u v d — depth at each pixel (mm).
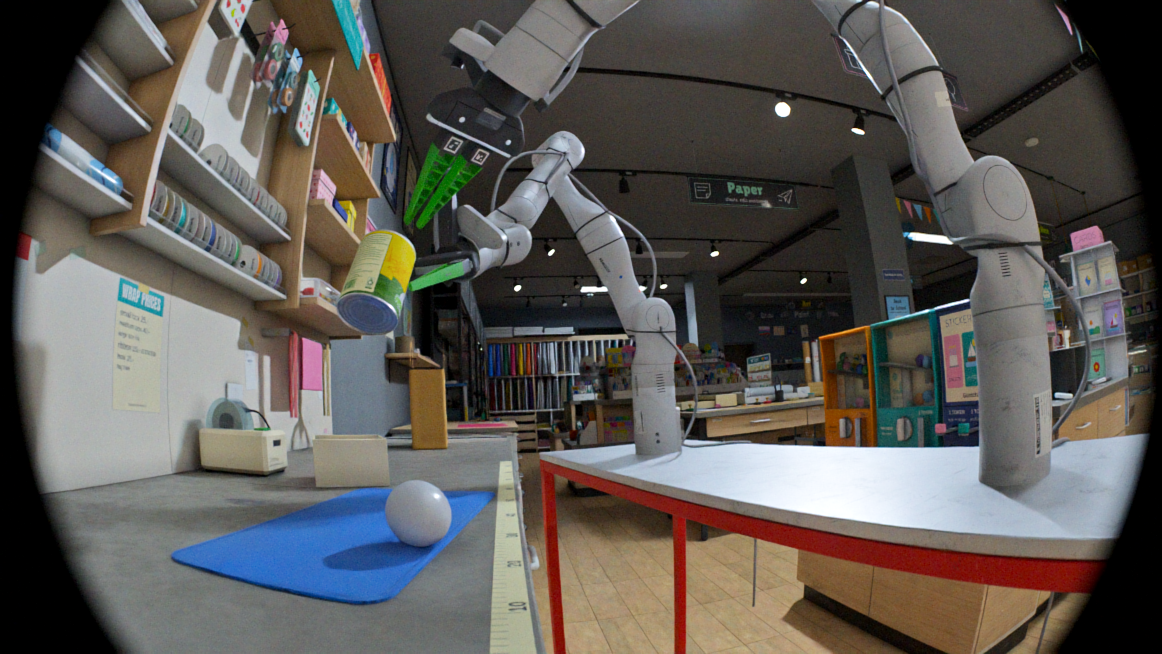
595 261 1132
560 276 8455
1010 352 365
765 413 3476
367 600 291
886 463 615
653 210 5625
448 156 523
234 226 992
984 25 2008
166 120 516
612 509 4591
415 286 609
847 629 1609
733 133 3854
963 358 1341
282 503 588
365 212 1821
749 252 7483
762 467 754
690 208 5588
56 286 395
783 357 12042
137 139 499
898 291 3968
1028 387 348
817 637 1611
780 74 2980
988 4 1811
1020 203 365
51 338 384
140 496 468
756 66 2912
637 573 2748
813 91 3150
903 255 4038
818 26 2425
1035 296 355
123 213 483
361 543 434
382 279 553
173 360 732
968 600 1027
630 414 5908
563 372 10515
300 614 253
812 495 510
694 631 1886
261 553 356
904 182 4653
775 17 2399
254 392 1095
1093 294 1571
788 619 1843
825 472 633
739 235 6626
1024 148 3437
